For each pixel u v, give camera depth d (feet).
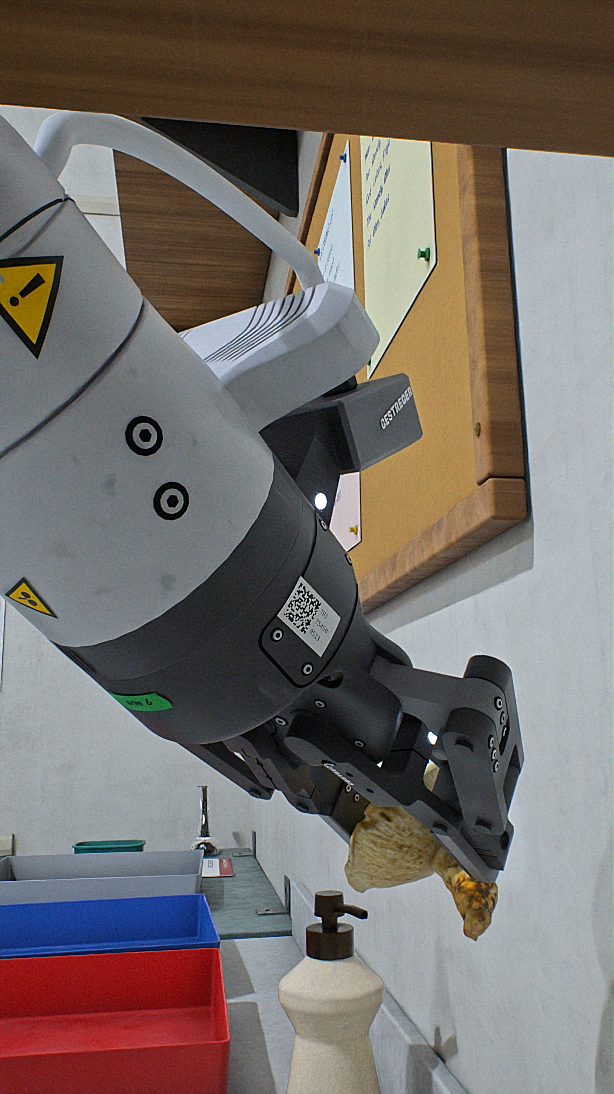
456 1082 1.701
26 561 0.601
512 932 1.472
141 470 0.589
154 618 0.636
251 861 5.959
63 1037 2.604
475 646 1.674
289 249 0.861
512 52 0.411
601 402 1.184
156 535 0.606
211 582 0.639
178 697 0.688
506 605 1.518
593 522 1.202
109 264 0.598
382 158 2.284
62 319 0.548
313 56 0.411
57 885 4.245
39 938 3.655
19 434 0.552
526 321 1.445
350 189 2.734
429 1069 1.773
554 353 1.335
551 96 0.441
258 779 0.940
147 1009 2.812
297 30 0.396
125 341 0.593
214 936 3.151
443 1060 1.840
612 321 1.156
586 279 1.232
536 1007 1.371
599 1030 1.167
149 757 6.793
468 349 1.516
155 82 0.426
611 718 1.145
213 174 0.773
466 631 1.727
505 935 1.503
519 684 1.456
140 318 0.614
